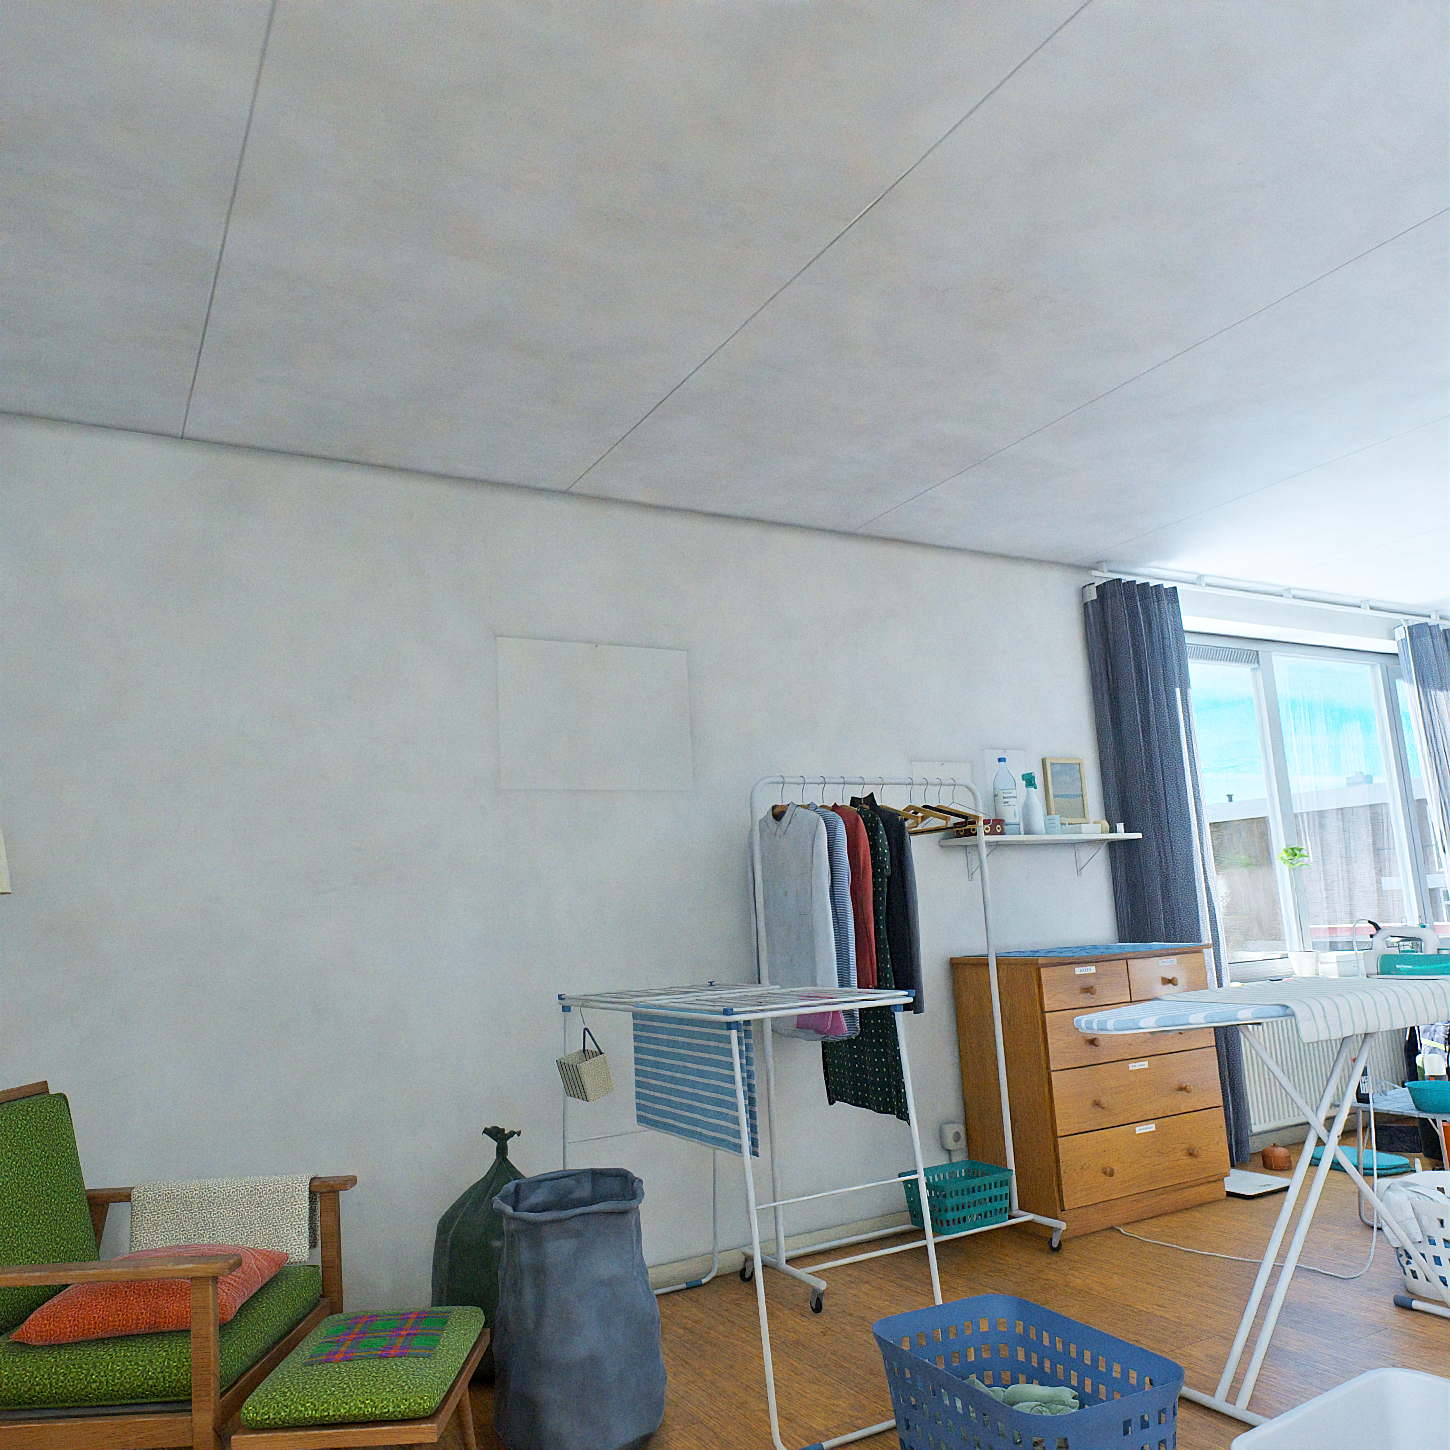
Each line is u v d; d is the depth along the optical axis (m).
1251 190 2.443
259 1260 2.480
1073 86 2.101
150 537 3.268
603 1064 3.205
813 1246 3.650
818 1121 4.004
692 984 3.714
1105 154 2.298
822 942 3.515
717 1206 3.666
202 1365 2.072
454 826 3.554
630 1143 3.656
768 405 3.347
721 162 2.259
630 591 4.001
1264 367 3.276
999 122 2.187
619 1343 2.490
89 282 2.548
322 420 3.287
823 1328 3.191
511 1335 2.529
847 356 3.077
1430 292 2.908
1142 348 3.123
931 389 3.301
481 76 1.997
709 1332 3.208
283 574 3.432
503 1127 3.468
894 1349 2.331
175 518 3.309
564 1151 3.429
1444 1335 2.906
